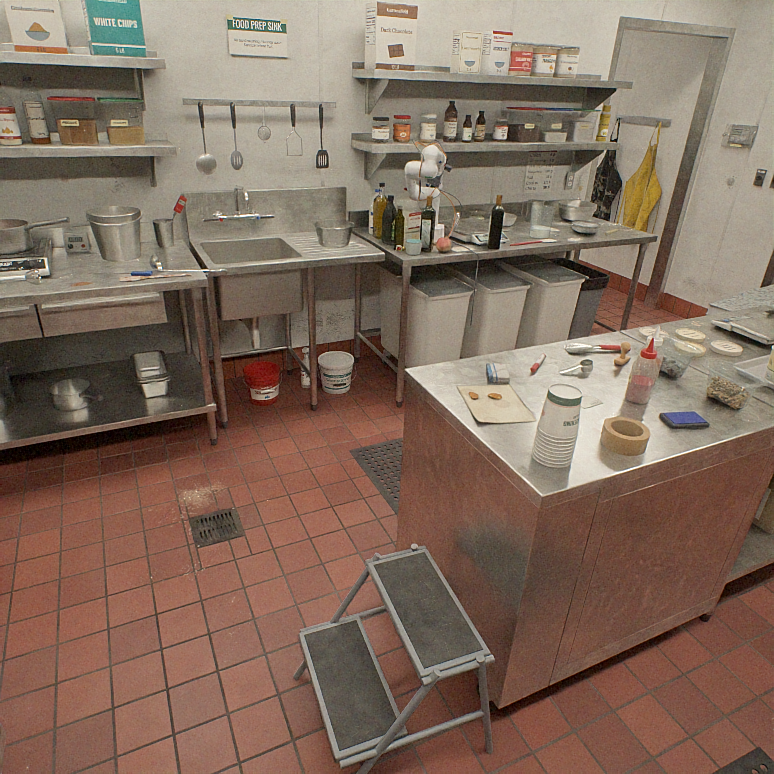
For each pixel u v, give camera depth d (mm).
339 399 3537
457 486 1683
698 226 4769
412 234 3435
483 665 1471
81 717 1751
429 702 1834
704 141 4555
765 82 4116
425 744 1717
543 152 3961
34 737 1695
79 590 2174
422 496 1916
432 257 3066
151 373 3130
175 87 2895
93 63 2467
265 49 2980
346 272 3742
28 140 2721
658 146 4979
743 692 1904
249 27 2907
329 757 1675
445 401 1686
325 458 2985
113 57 2487
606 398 1739
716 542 1815
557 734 1758
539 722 1789
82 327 2486
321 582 2252
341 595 2199
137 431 3143
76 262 2748
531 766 1673
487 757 1691
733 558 1924
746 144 4278
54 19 2416
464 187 3834
